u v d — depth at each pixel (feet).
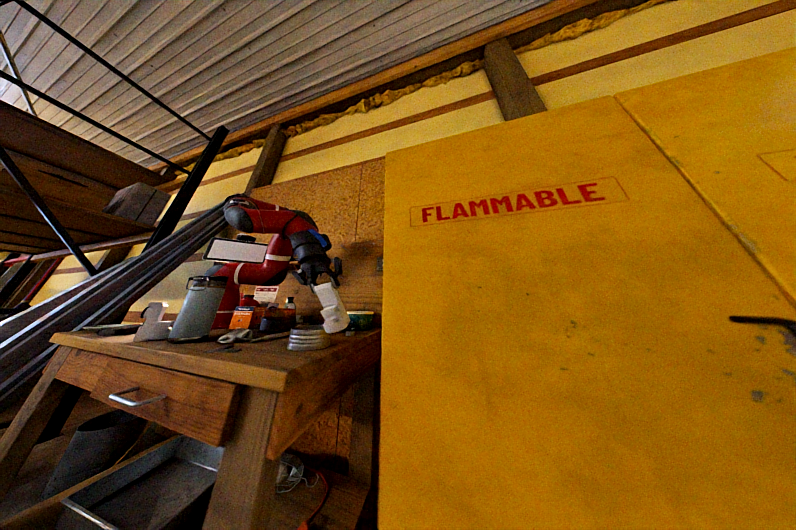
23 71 6.425
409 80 5.675
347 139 5.893
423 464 0.846
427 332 1.055
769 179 0.850
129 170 5.532
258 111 7.207
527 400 0.819
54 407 1.664
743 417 0.636
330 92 6.358
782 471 0.578
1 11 5.144
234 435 0.935
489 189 1.284
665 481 0.635
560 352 0.846
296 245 1.462
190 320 1.538
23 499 2.186
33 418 1.576
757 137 0.924
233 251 2.817
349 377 1.573
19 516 1.584
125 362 1.341
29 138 4.476
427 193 1.442
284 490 1.835
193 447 2.207
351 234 3.663
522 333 0.917
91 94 6.984
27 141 4.563
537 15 4.358
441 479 0.809
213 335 1.852
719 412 0.654
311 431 2.513
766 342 0.680
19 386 2.510
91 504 1.668
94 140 8.858
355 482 1.928
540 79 4.292
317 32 5.163
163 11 4.974
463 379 0.920
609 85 3.673
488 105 4.517
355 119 6.240
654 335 0.775
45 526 1.517
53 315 2.638
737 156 0.920
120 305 3.374
